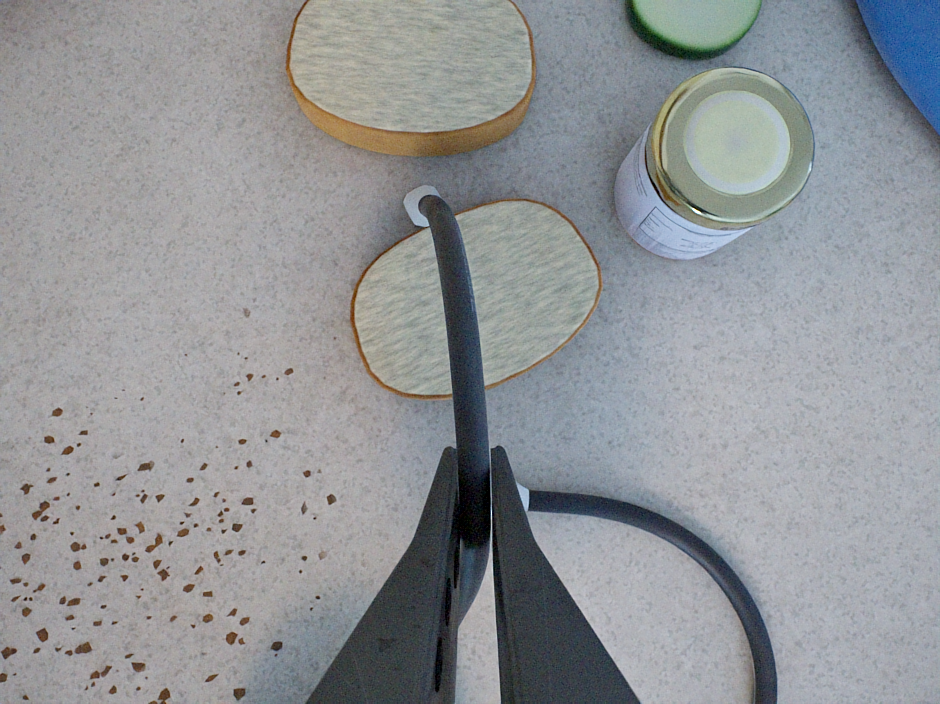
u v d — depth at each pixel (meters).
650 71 0.259
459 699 0.236
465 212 0.232
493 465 0.155
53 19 0.256
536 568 0.130
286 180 0.252
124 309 0.246
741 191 0.201
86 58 0.255
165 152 0.252
